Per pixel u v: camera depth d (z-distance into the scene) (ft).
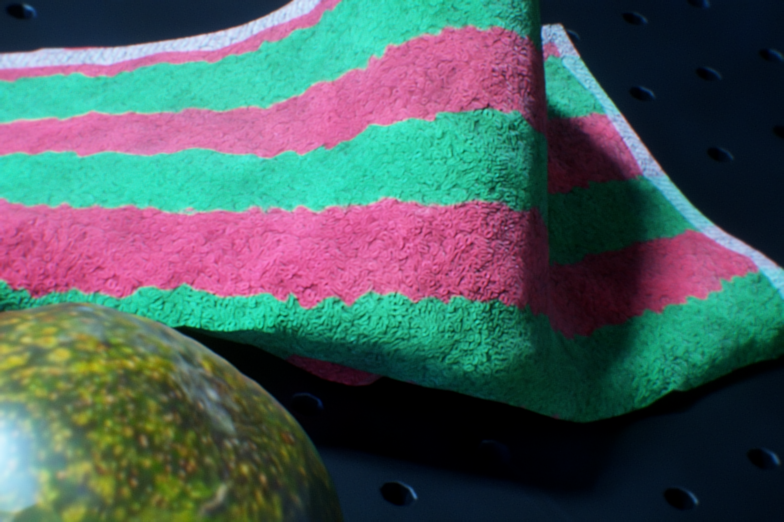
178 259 1.336
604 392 1.444
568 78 1.681
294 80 1.465
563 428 1.441
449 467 1.382
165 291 1.323
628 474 1.422
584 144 1.630
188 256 1.337
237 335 1.325
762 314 1.547
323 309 1.323
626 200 1.610
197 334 1.419
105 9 1.690
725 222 1.684
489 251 1.354
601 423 1.456
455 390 1.353
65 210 1.362
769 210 1.714
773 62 1.900
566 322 1.471
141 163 1.401
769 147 1.788
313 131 1.422
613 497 1.401
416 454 1.384
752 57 1.898
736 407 1.507
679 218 1.618
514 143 1.392
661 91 1.812
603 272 1.536
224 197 1.371
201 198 1.370
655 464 1.437
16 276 1.335
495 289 1.349
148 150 1.416
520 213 1.378
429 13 1.424
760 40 1.925
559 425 1.443
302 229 1.351
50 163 1.405
